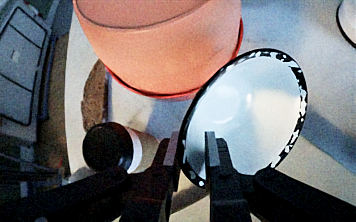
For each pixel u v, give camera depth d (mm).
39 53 1679
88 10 154
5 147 612
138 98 258
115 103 264
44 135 950
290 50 212
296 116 88
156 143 169
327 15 215
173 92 189
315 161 82
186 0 140
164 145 78
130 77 164
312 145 96
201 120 113
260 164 75
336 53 170
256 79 117
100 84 293
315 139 113
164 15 132
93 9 154
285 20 250
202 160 76
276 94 105
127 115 239
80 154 199
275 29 248
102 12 148
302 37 216
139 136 148
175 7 136
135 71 152
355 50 154
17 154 663
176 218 83
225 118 119
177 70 151
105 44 139
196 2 136
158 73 151
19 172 362
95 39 144
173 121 209
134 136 141
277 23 254
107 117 244
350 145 81
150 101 246
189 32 131
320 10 228
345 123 104
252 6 302
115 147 118
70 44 466
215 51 161
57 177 542
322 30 205
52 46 1862
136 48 131
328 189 52
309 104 148
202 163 73
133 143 128
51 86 1396
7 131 666
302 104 88
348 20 166
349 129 95
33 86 1253
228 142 101
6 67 1077
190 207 92
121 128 138
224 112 120
